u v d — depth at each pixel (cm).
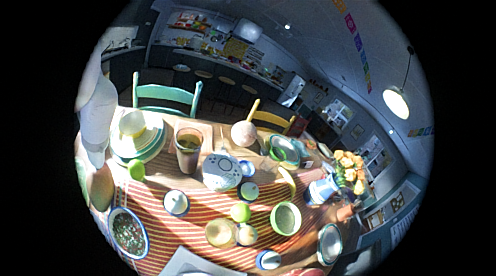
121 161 13.3
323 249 18.5
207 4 123.3
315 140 402.4
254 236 19.1
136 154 17.9
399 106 25.2
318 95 479.2
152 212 12.8
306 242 23.5
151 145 23.6
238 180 26.8
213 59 135.1
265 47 349.2
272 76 438.9
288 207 31.2
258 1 95.3
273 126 277.6
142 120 25.2
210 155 28.1
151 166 21.3
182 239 12.6
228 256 14.0
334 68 227.7
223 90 213.6
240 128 43.4
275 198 36.6
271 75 453.1
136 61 83.3
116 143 13.2
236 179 26.5
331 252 17.1
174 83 157.8
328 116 391.5
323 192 34.4
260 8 123.1
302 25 129.0
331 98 414.1
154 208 14.0
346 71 181.7
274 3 89.1
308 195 39.3
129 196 10.2
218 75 185.6
